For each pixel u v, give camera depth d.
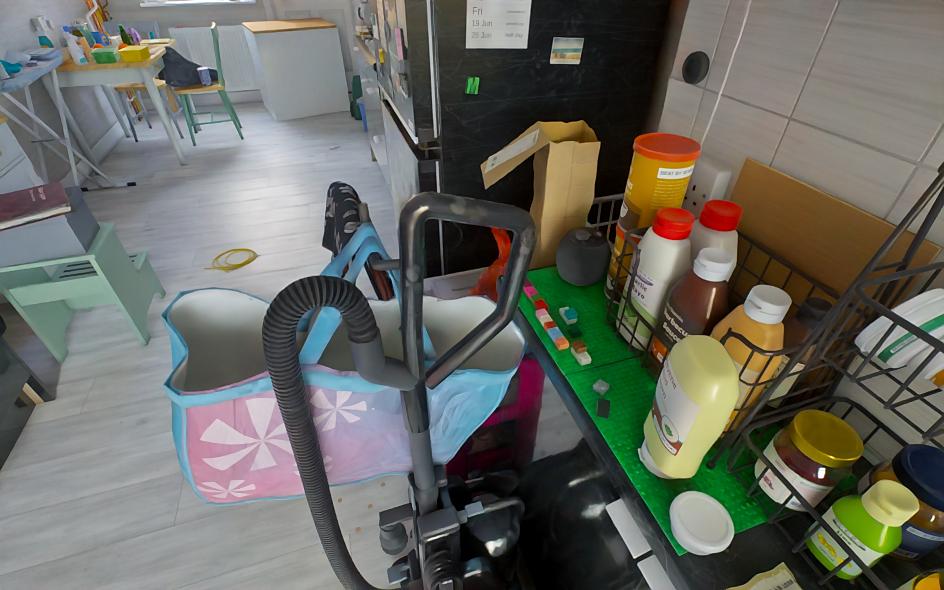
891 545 0.385
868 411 0.501
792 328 0.523
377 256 0.503
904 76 0.447
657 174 0.628
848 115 0.501
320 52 4.353
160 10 4.340
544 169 0.858
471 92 1.065
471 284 1.213
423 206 0.437
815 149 0.542
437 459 0.816
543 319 0.735
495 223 0.474
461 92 1.065
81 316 2.148
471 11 0.970
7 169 2.039
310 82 4.447
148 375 1.856
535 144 0.842
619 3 1.058
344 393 0.596
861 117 0.489
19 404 1.654
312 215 2.944
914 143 0.449
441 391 0.682
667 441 0.479
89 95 3.719
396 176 1.569
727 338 0.488
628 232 0.636
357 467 0.757
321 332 0.561
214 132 4.230
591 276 0.786
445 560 0.757
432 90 1.046
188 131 4.252
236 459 0.590
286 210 2.999
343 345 0.802
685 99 0.719
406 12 0.935
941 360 0.344
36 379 1.680
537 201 0.957
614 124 1.246
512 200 1.288
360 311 0.481
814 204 0.546
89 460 1.551
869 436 0.503
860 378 0.378
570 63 1.103
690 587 0.444
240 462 0.598
